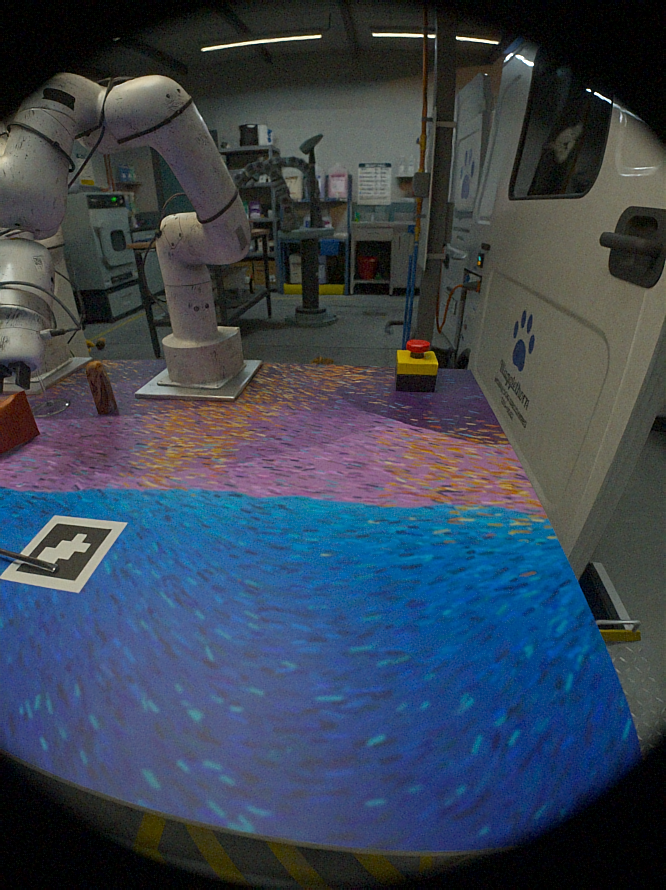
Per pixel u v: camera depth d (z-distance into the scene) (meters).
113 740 0.230
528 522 0.405
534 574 0.346
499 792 0.202
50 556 0.368
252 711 0.251
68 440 0.564
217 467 0.500
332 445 0.542
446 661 0.280
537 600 0.321
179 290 0.631
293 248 5.432
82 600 0.326
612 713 0.234
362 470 0.490
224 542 0.388
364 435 0.565
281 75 4.325
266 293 3.887
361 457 0.516
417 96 4.282
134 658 0.282
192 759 0.223
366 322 3.906
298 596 0.333
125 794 0.201
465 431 0.571
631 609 1.075
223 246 0.555
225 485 0.467
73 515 0.421
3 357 0.373
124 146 0.448
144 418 0.620
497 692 0.257
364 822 0.194
